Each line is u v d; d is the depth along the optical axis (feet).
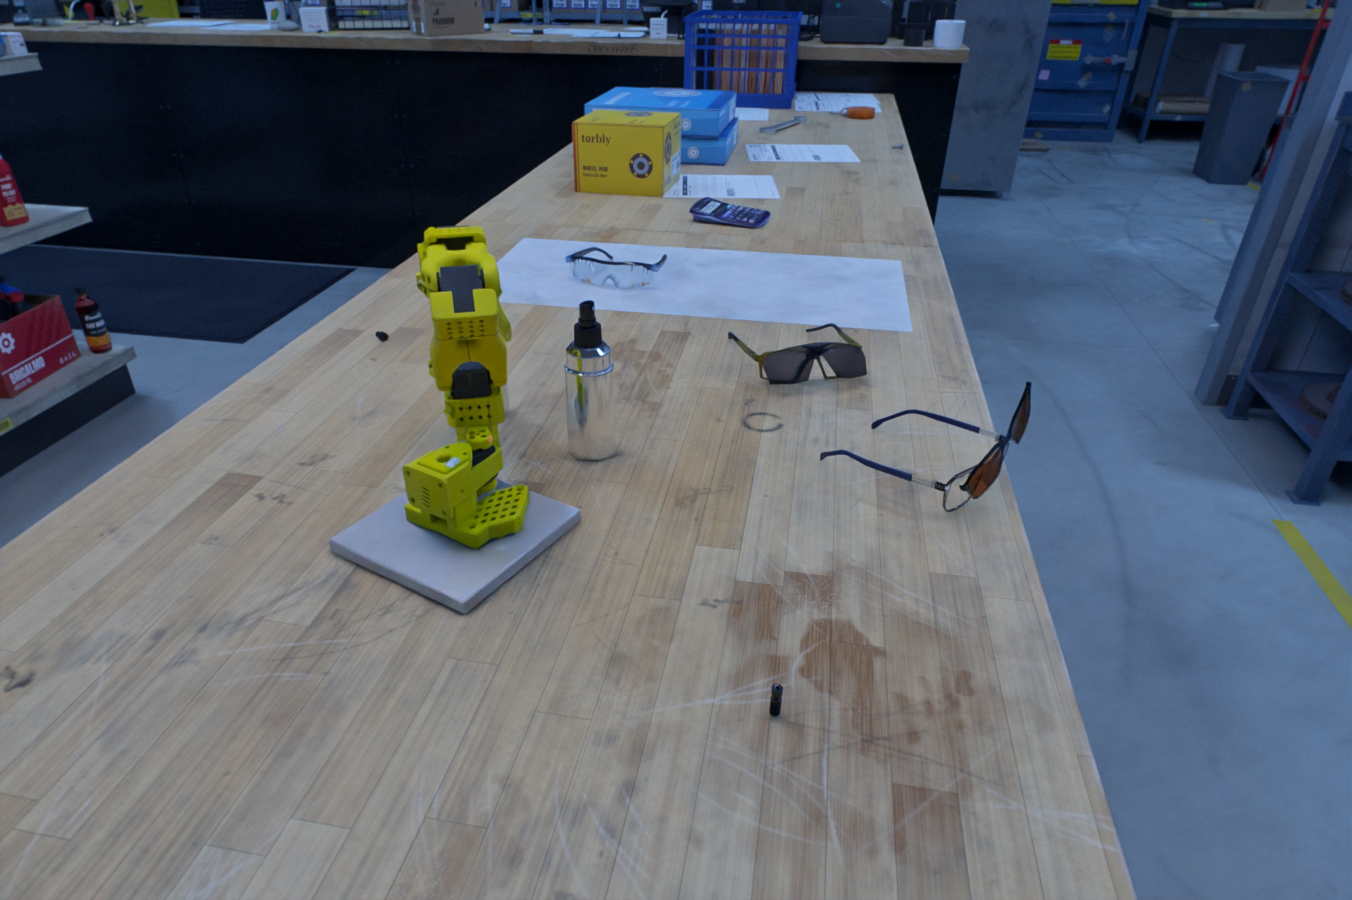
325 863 1.681
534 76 11.192
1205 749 5.254
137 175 13.014
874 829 1.751
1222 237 14.518
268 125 12.218
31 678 2.102
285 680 2.100
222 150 12.544
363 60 11.506
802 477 2.912
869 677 2.115
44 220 7.949
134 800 1.803
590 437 2.946
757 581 2.434
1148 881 4.510
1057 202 16.489
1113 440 8.545
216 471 2.934
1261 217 8.387
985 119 15.996
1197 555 6.932
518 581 2.431
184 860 1.685
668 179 6.255
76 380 8.421
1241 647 6.021
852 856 1.698
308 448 3.070
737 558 2.526
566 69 11.074
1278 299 8.279
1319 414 7.822
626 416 3.287
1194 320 11.294
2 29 12.081
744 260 4.919
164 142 12.656
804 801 1.807
